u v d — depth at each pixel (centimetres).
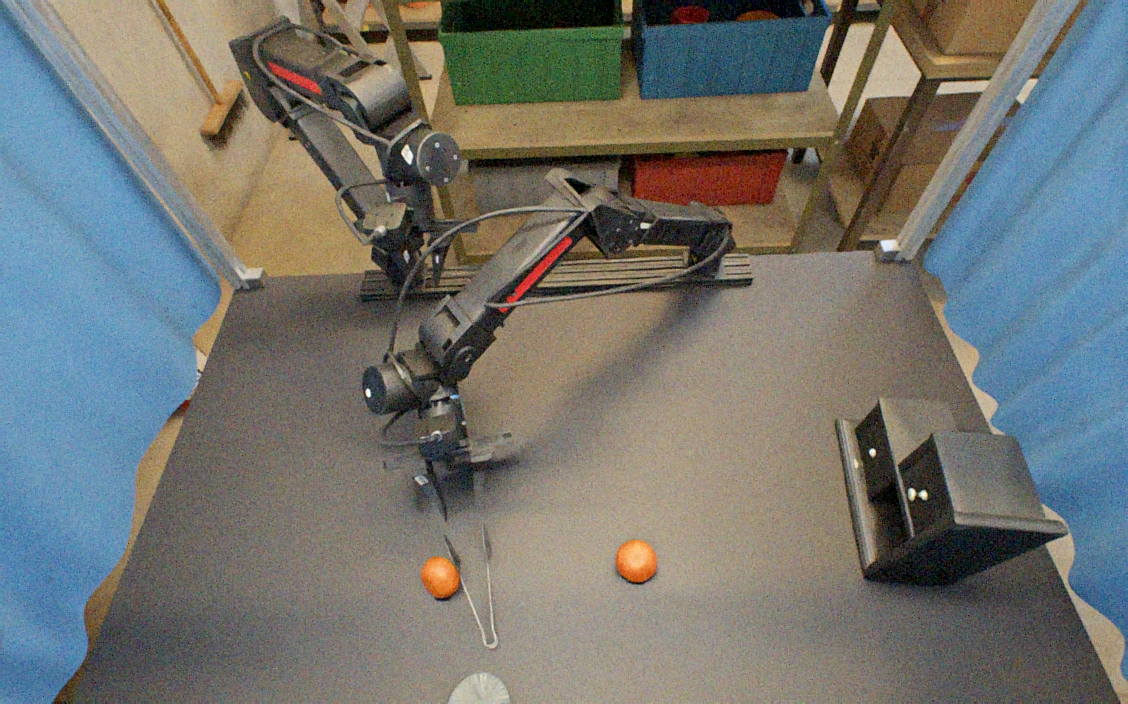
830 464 85.4
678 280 103.7
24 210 69.3
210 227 98.6
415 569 79.2
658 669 71.4
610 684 70.7
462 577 78.4
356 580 78.7
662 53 163.0
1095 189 70.4
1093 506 74.7
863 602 74.8
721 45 162.1
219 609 77.3
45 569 72.2
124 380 85.4
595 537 80.7
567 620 74.9
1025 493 60.8
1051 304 76.4
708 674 70.9
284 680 72.3
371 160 255.7
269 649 74.3
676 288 105.2
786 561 77.9
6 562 67.6
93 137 80.2
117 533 81.3
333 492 85.9
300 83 73.8
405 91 68.4
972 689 69.0
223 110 217.7
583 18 190.4
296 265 221.8
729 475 85.0
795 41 161.8
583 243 203.4
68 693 143.2
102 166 82.0
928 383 92.3
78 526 75.2
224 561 80.8
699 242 91.8
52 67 75.5
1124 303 67.9
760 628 73.5
